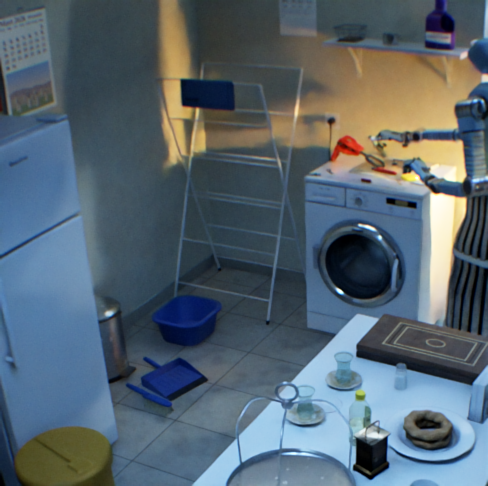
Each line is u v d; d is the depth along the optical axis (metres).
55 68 3.389
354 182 3.800
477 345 2.686
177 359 4.108
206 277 4.947
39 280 2.863
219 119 4.481
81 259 3.036
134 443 3.625
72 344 3.132
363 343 2.705
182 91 3.890
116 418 3.782
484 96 3.153
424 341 2.710
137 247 4.346
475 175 3.226
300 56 4.046
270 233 4.769
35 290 2.859
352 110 4.098
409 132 3.838
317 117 4.210
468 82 3.736
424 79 3.828
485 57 3.079
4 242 2.650
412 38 3.730
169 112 4.231
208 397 3.901
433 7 3.591
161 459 3.530
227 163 4.627
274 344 4.281
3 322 2.758
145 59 3.913
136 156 4.103
